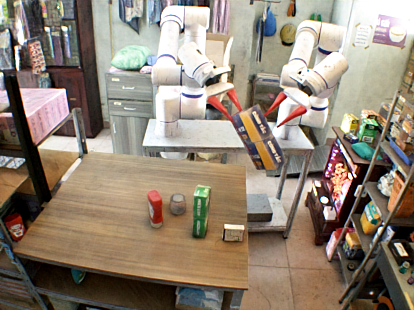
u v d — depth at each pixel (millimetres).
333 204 2300
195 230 1203
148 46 3512
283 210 2662
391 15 3013
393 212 1486
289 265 2288
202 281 1038
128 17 3229
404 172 1413
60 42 3160
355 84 3236
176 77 1322
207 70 1194
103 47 3554
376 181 2073
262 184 3222
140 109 3073
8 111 1103
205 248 1175
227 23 3148
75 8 2948
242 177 1617
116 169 1611
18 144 1275
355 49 3025
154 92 2884
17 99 1073
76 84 3432
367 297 2013
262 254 2380
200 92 1925
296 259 2343
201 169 1661
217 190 1507
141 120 3141
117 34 3455
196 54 1212
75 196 1390
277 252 2404
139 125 3175
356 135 2378
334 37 1573
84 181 1498
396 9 2967
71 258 1073
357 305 1713
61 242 1135
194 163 1710
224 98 2899
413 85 3148
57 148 3616
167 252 1144
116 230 1224
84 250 1114
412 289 1199
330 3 3506
